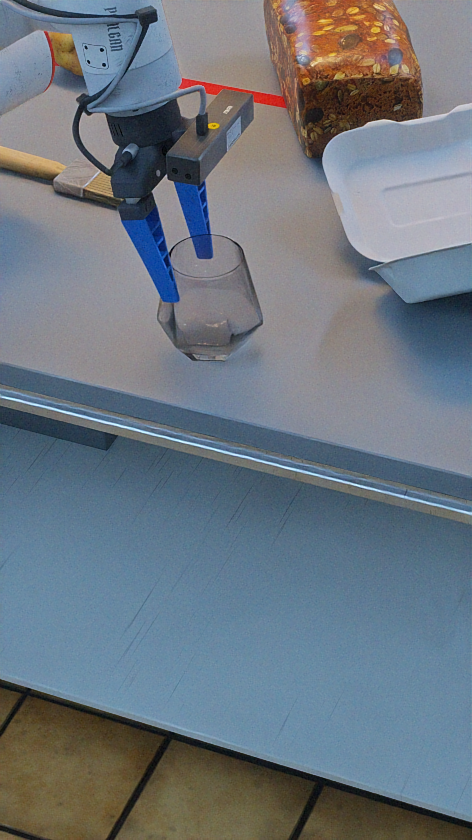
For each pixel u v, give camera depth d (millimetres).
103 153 2026
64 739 2365
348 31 1960
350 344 1757
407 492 1675
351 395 1700
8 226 1928
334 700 2091
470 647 2142
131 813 2273
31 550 2292
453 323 1775
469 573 2232
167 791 2296
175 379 1728
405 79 1938
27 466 2410
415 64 1951
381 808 2263
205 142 1590
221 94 1657
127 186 1613
